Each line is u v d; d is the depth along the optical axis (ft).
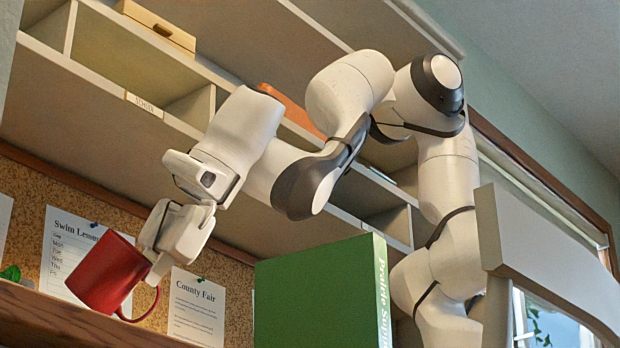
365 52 5.133
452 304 4.861
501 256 2.562
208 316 5.380
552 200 10.805
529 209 2.831
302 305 3.499
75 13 4.208
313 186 4.232
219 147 4.091
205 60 6.196
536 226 2.832
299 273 3.572
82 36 4.490
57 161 4.779
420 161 5.237
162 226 4.114
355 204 6.199
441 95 5.059
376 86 4.998
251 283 5.803
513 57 10.713
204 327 5.322
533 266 2.713
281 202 4.260
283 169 4.262
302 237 5.675
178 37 5.083
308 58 6.232
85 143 4.618
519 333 9.792
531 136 10.965
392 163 7.559
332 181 4.381
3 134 4.523
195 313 5.300
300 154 4.326
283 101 5.544
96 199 4.971
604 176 12.969
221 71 6.303
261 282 3.657
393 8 7.010
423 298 4.787
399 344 6.989
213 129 4.142
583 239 11.665
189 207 3.936
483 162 9.789
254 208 5.306
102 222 4.952
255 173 4.313
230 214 5.372
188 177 3.933
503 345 2.552
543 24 10.146
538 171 10.619
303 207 4.254
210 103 4.818
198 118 4.834
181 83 4.880
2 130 4.488
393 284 5.040
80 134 4.538
